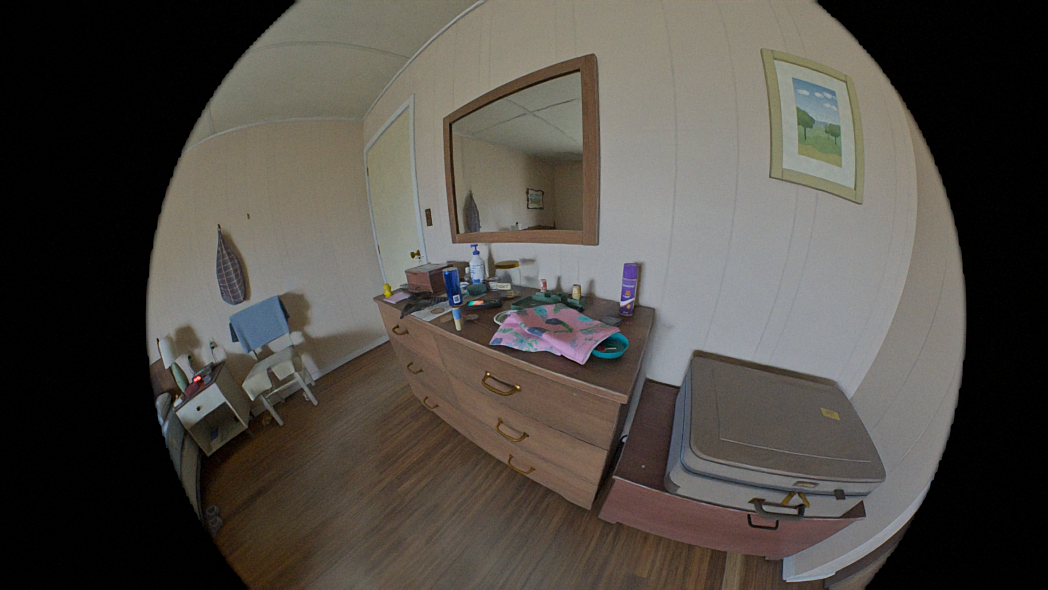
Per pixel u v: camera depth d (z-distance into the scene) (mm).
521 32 471
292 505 443
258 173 588
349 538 459
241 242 636
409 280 983
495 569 514
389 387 1436
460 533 633
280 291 1033
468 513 722
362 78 691
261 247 810
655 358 814
